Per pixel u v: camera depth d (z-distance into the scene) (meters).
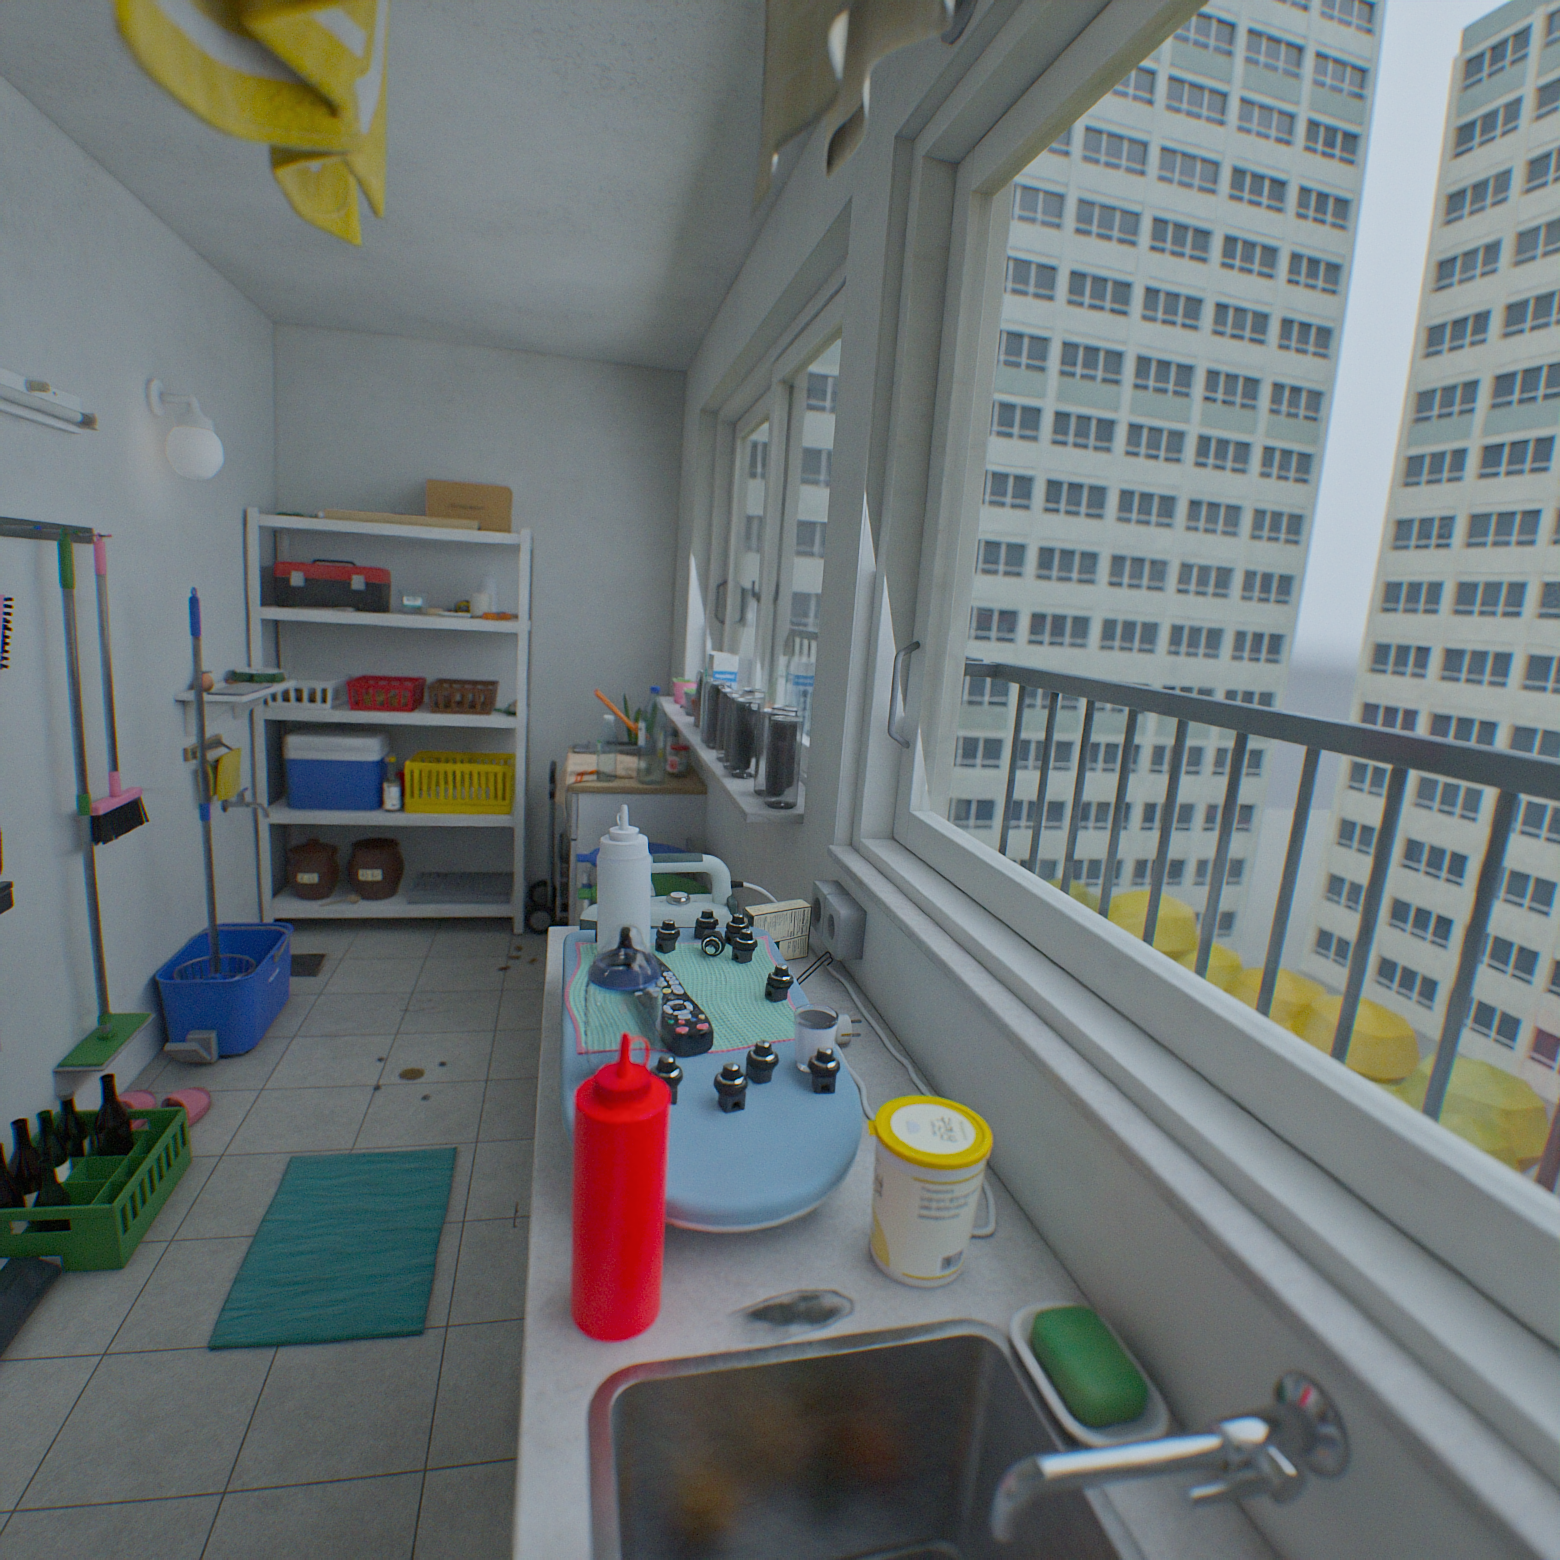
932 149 1.196
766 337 2.262
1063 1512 0.563
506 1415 1.450
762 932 1.284
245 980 2.432
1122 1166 0.679
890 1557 0.695
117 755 2.083
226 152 1.890
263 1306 1.612
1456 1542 0.401
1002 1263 0.750
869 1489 0.681
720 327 2.765
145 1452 1.309
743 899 2.165
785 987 1.056
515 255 2.446
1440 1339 0.448
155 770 2.420
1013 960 0.946
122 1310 1.572
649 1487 0.628
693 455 3.314
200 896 2.750
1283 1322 0.503
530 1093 2.431
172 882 2.544
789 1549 0.675
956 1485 0.697
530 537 3.372
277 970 2.677
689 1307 0.677
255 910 3.260
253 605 3.067
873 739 1.383
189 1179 1.949
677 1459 0.628
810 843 1.586
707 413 3.195
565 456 3.568
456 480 3.487
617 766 2.870
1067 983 0.894
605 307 2.859
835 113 0.627
